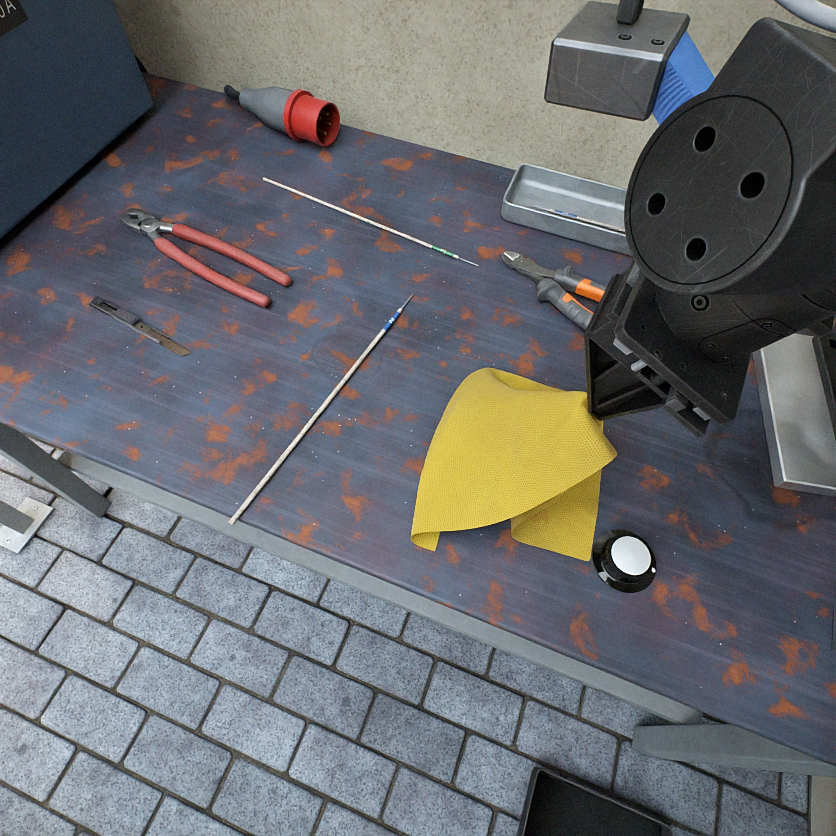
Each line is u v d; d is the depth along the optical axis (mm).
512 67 720
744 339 245
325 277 656
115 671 1150
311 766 1073
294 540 492
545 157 805
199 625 1202
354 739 1101
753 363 606
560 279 641
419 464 532
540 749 1098
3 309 618
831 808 1058
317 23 770
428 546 490
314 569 1072
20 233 681
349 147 787
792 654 452
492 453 462
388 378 583
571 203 730
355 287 649
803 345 598
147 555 1276
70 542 1288
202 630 1198
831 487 511
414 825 1030
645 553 472
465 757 1088
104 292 635
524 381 570
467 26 701
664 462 540
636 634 457
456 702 1136
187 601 1230
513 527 474
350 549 488
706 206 165
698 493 524
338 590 1247
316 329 615
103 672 1149
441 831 1026
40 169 672
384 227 697
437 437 525
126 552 1279
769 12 580
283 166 761
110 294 634
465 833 1025
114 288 639
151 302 629
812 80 137
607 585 477
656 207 185
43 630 1187
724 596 475
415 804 1047
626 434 556
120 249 671
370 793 1053
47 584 1236
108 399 561
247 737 1096
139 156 765
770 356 589
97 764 1067
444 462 506
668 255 178
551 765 1088
